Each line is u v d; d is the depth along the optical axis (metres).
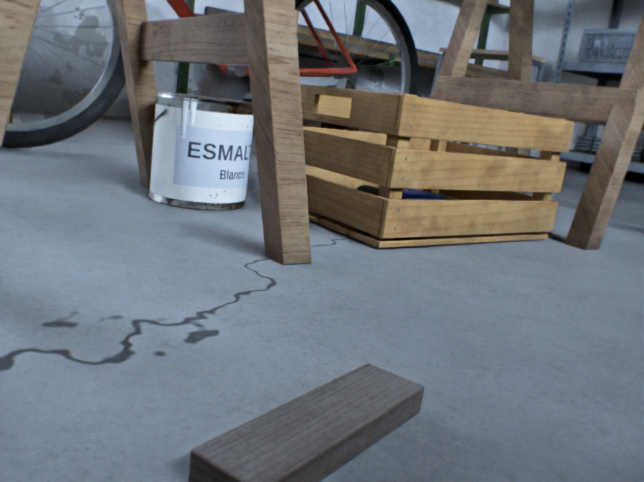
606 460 0.369
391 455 0.348
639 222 1.493
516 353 0.528
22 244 0.654
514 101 1.225
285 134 0.664
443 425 0.389
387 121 0.815
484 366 0.492
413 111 0.804
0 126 0.507
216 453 0.293
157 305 0.531
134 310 0.513
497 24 3.855
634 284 0.837
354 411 0.351
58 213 0.813
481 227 0.949
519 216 1.000
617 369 0.519
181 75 2.811
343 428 0.331
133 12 0.978
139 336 0.463
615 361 0.538
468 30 1.374
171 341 0.462
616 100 1.040
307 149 0.961
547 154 1.035
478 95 1.305
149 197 1.000
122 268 0.619
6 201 0.842
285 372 0.436
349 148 0.880
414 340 0.529
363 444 0.343
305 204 0.702
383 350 0.498
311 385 0.421
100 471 0.299
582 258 0.966
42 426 0.329
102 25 2.606
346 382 0.387
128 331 0.469
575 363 0.522
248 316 0.534
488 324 0.594
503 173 0.948
